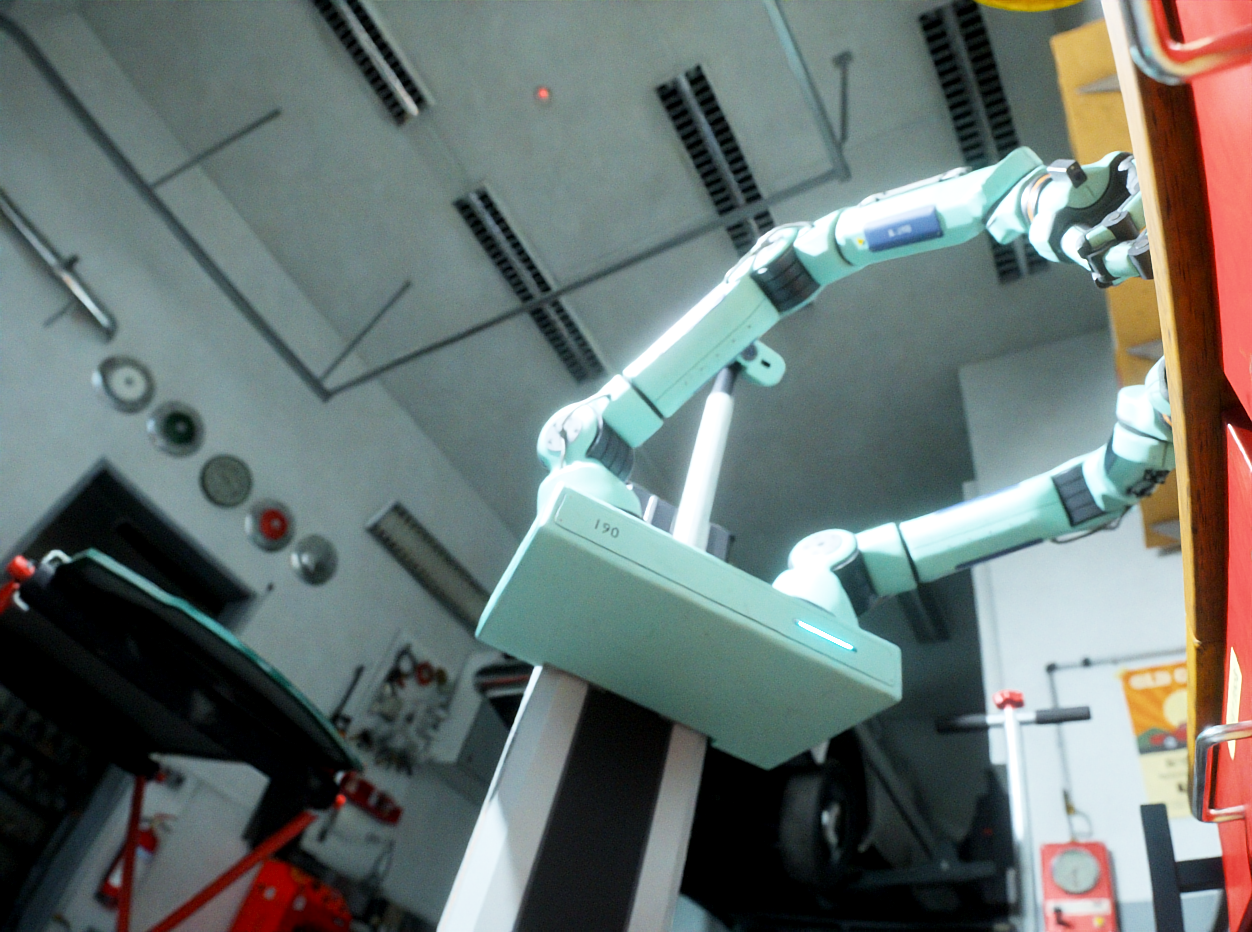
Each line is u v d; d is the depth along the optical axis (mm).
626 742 995
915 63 3277
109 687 1508
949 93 3298
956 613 5882
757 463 5293
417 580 5139
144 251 3921
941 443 4753
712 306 1008
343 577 4617
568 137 3970
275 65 3962
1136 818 2154
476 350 5072
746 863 4293
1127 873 2050
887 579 1077
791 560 1132
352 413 4993
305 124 4169
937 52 3195
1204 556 422
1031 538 983
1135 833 2123
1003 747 2626
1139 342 2171
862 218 879
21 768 4612
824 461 5118
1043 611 2901
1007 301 3966
